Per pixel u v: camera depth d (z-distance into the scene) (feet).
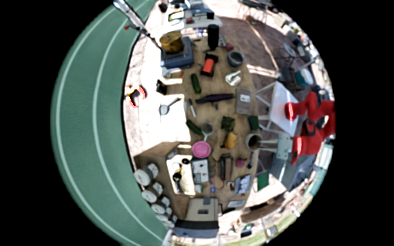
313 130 0.396
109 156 0.892
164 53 1.836
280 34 2.942
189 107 2.116
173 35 1.355
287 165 2.405
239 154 1.971
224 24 4.136
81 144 0.454
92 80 0.601
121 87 1.301
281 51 3.419
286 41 2.921
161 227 1.218
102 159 0.751
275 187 3.907
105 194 0.519
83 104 0.522
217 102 2.020
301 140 0.569
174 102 2.106
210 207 1.658
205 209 1.607
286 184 1.978
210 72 1.859
